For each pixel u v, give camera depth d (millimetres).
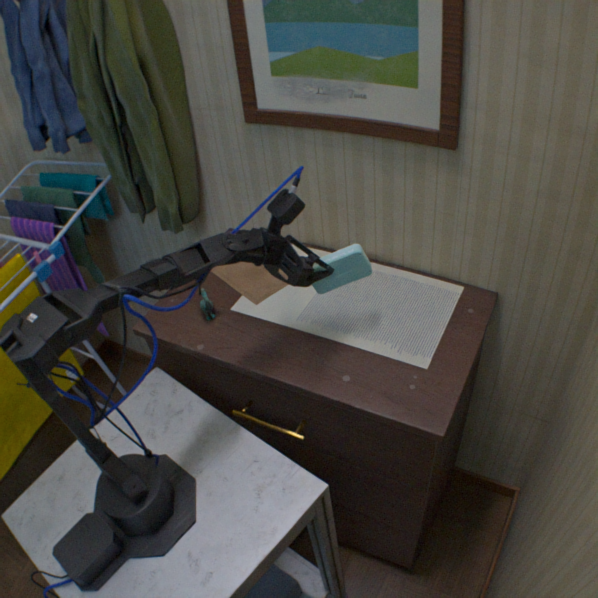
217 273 1181
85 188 1284
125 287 616
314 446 1128
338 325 1047
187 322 1084
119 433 992
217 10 827
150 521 817
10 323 551
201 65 950
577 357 1115
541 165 828
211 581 795
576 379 1054
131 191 1160
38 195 1319
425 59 759
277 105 955
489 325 1175
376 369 971
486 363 1269
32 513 878
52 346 540
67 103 1038
